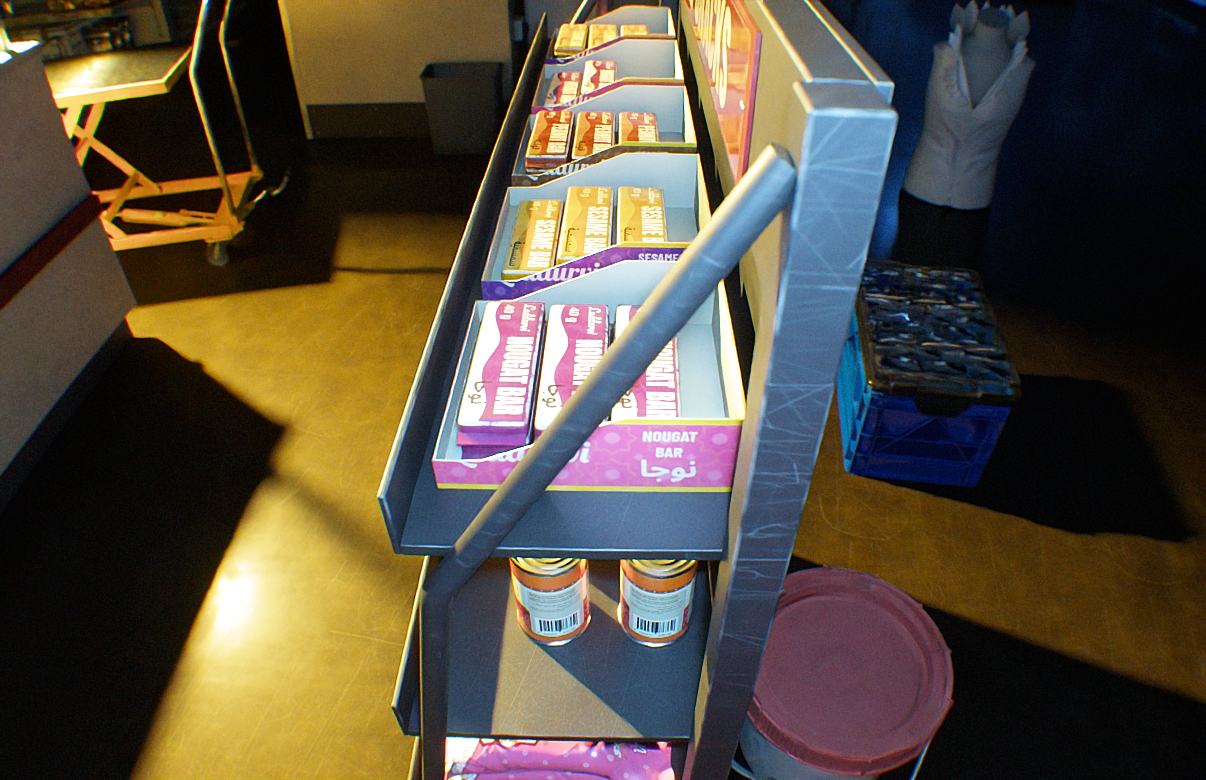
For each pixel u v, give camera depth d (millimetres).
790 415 263
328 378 1952
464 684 508
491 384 397
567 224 533
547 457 285
